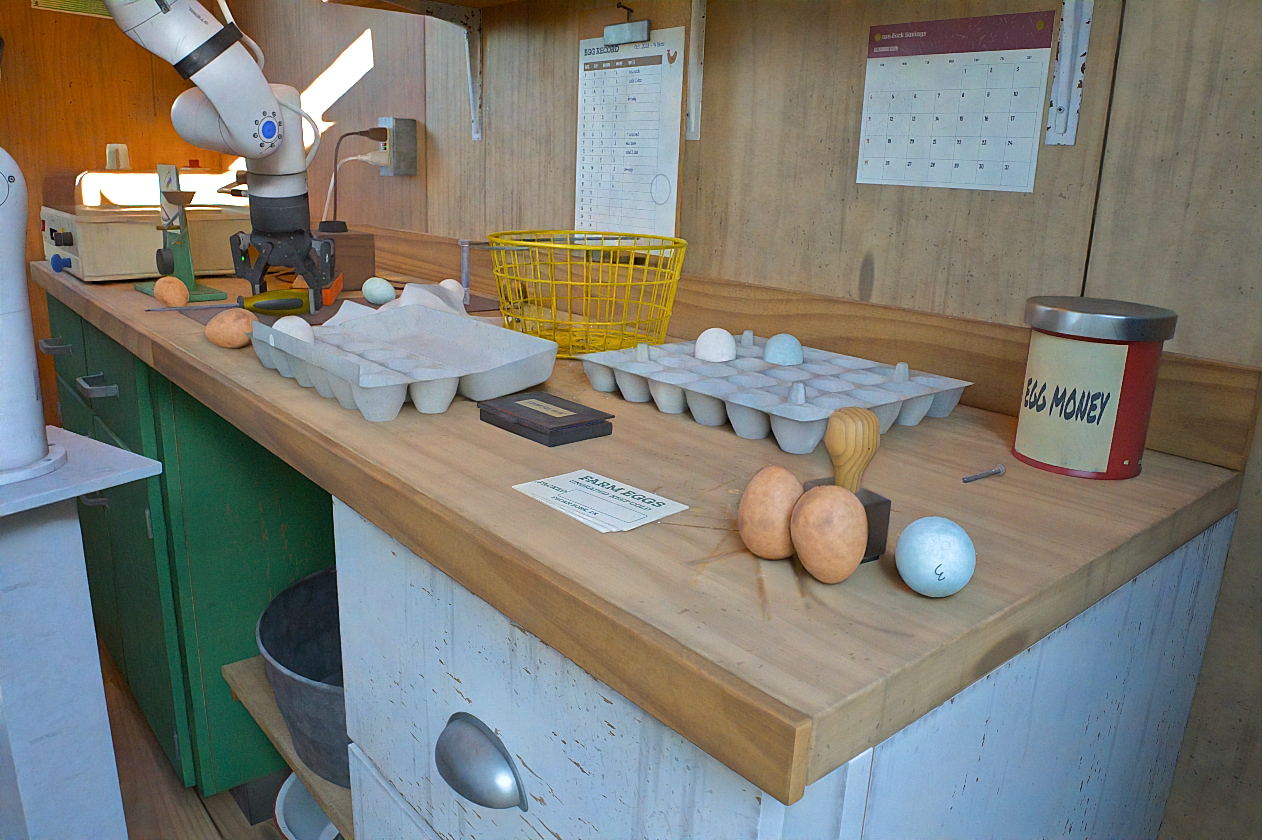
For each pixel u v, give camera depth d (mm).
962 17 864
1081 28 781
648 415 825
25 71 2205
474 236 1586
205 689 1415
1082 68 786
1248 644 751
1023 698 518
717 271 1160
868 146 964
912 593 489
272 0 2125
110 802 974
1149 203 763
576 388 915
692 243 1186
